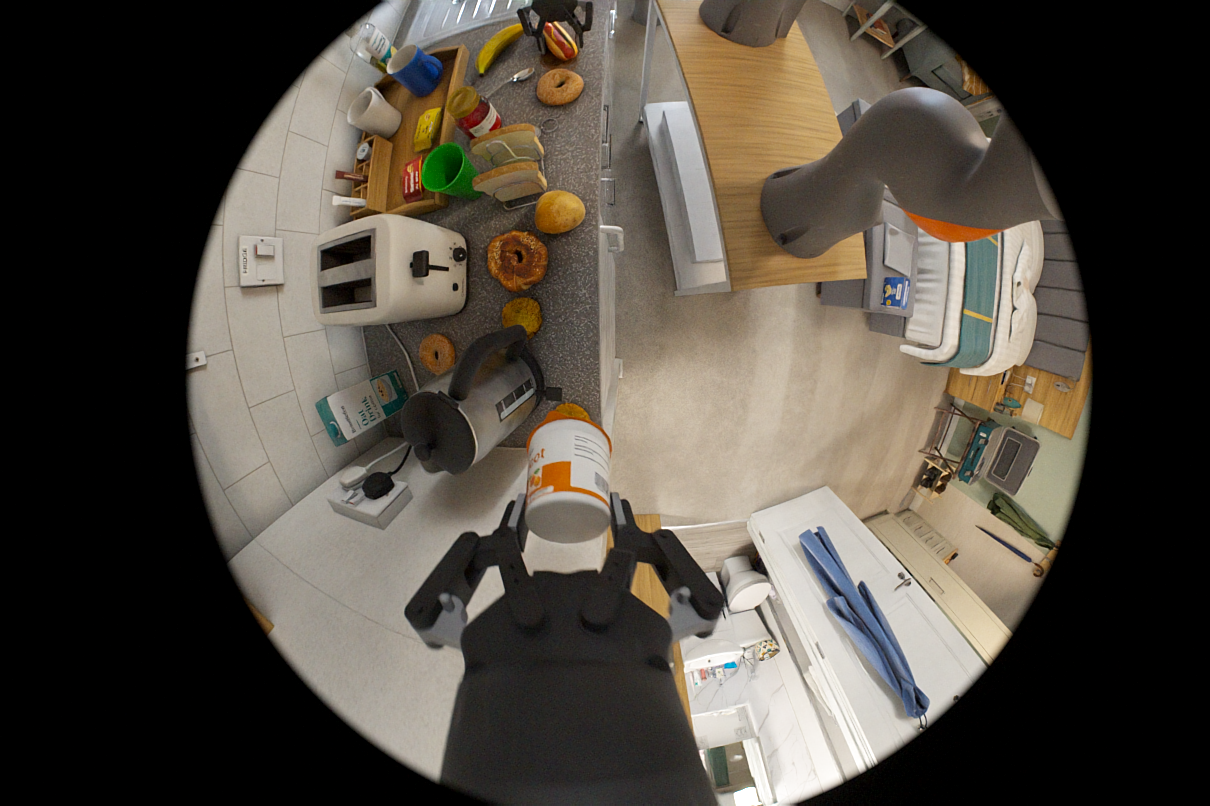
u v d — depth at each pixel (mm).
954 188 138
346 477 264
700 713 922
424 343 414
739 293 1317
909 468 1873
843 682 533
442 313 363
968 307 704
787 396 1510
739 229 524
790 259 547
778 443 1609
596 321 451
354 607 133
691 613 86
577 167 369
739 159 473
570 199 342
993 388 1084
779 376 1468
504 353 395
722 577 1970
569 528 139
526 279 387
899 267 845
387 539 238
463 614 72
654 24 420
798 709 814
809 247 489
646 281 1280
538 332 450
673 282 1288
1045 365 673
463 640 56
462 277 382
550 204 336
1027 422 848
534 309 428
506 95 306
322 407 271
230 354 120
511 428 362
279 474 195
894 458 1792
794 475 1709
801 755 507
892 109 144
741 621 1576
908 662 446
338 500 237
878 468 1801
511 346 378
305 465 255
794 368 1459
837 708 462
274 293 191
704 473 1638
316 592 120
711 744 732
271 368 199
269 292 181
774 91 407
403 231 233
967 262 641
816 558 1132
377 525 246
